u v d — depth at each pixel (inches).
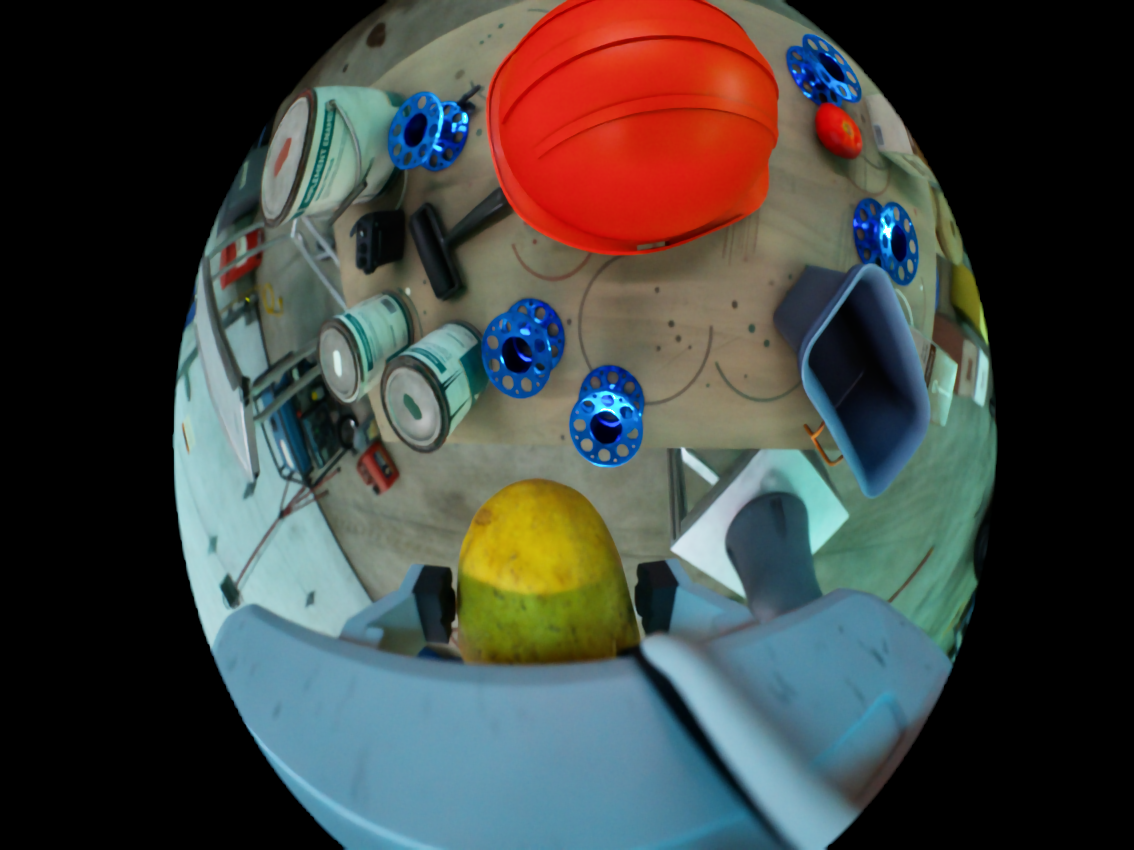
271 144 4.76
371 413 60.26
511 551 3.56
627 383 16.22
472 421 19.11
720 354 14.56
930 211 6.27
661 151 5.76
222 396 16.36
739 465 26.65
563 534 3.71
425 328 16.78
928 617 61.69
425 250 13.54
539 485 4.26
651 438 17.38
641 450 51.99
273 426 43.48
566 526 3.79
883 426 10.52
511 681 2.06
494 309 15.65
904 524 46.95
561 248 13.73
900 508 45.56
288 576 67.90
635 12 3.43
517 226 13.52
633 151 5.88
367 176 10.39
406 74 9.41
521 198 9.64
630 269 13.65
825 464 46.02
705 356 14.76
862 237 9.75
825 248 10.81
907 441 8.96
